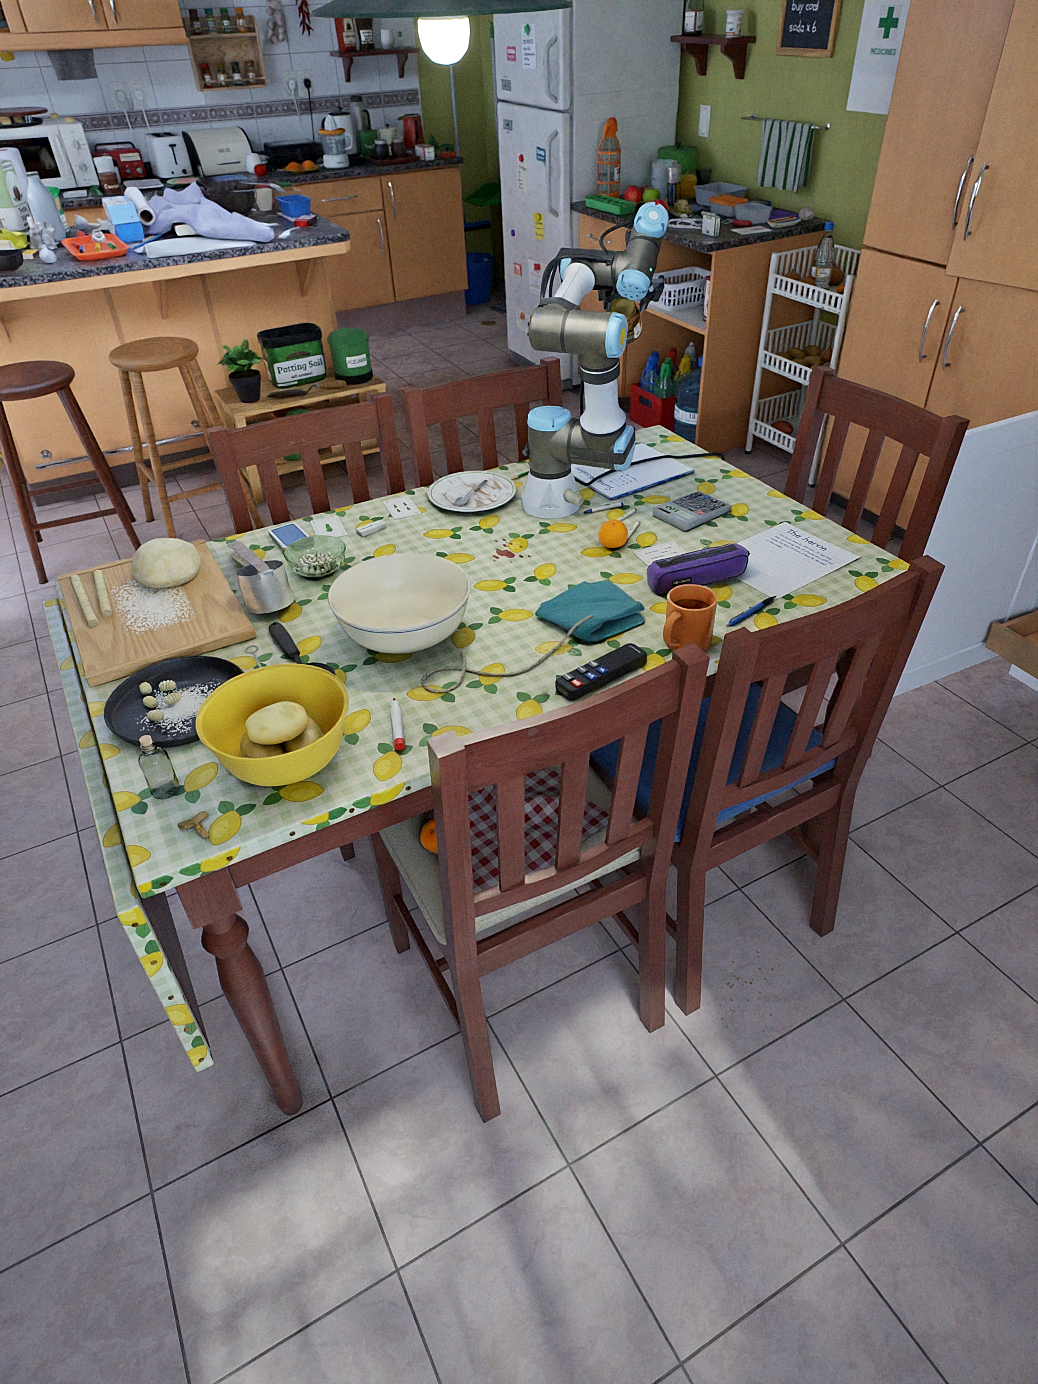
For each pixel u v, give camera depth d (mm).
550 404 2231
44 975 1948
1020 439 2031
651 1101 1690
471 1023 1508
